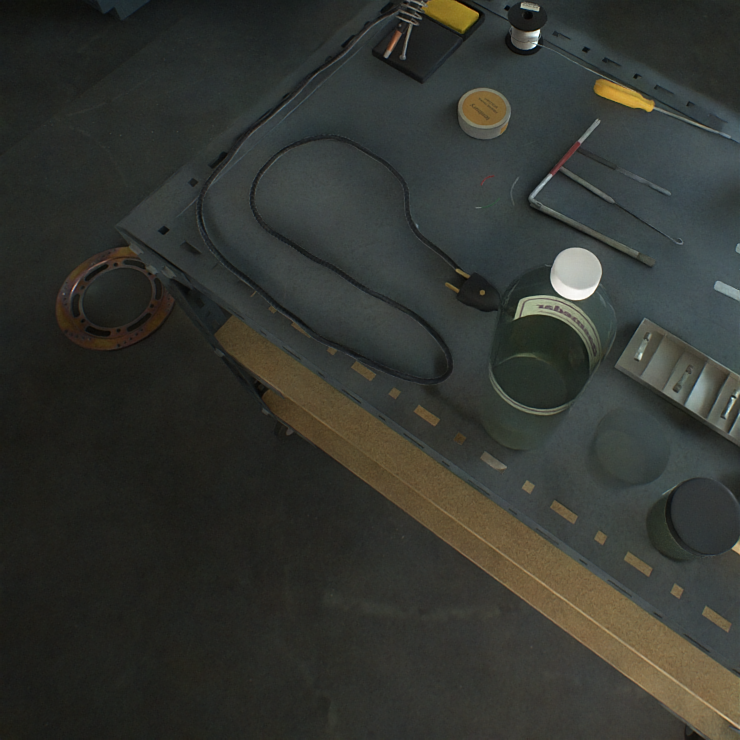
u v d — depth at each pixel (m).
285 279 0.715
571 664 1.255
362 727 1.187
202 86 1.835
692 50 2.032
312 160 0.789
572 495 0.630
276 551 1.309
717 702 0.842
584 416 0.668
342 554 1.315
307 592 1.280
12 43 1.857
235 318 1.035
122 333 1.488
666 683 1.123
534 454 0.647
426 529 1.347
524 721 1.208
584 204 0.787
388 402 0.659
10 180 1.654
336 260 0.730
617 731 1.211
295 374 1.000
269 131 0.802
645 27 2.064
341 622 1.260
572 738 1.201
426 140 0.815
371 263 0.731
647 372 0.694
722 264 0.762
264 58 1.897
